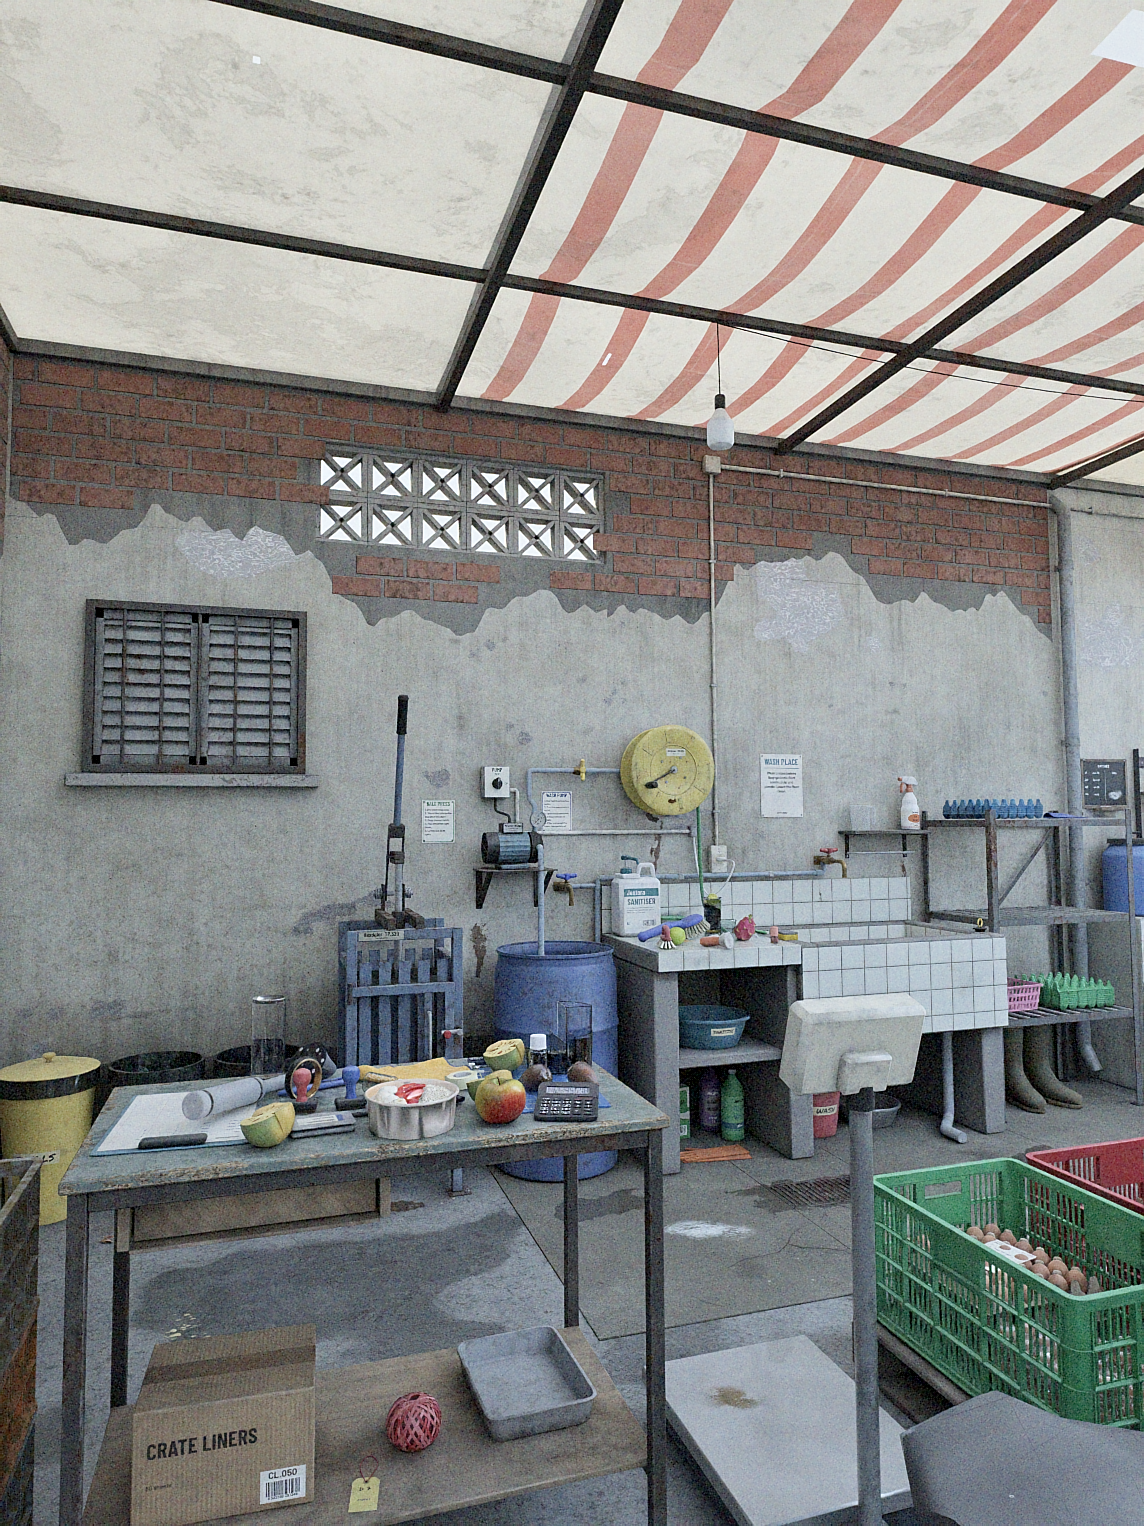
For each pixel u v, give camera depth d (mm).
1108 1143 2422
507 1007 3431
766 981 3729
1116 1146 2425
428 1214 3084
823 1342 2313
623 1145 1549
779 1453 1754
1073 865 4652
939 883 4490
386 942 3693
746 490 4294
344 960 3337
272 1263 2747
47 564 3407
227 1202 1428
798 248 2820
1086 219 2700
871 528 4485
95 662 3415
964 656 4612
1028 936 4630
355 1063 3181
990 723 4635
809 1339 2139
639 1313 2445
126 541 3492
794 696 4311
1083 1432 468
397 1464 1544
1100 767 4816
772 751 4260
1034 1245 2238
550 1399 1709
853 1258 1621
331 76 2194
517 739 3902
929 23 2024
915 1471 463
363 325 3270
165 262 2917
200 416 3594
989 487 4714
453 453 3889
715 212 2647
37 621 3387
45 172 2550
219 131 2361
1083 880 4636
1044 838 4652
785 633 4316
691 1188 3275
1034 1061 4300
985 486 4707
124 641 3432
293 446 3691
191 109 2293
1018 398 3881
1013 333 3392
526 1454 1567
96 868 3398
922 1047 4180
